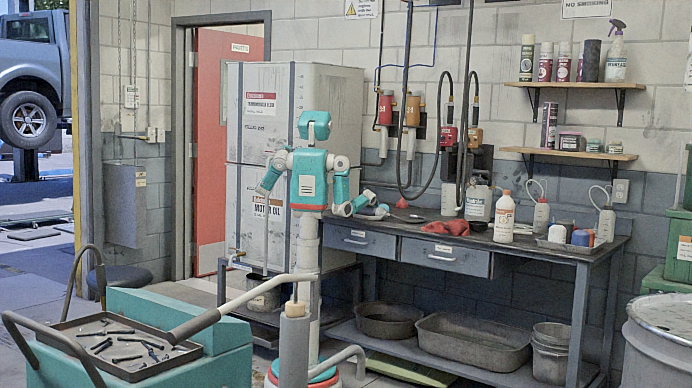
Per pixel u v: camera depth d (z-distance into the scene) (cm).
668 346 183.1
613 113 312.9
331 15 406.4
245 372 181.5
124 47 466.6
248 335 180.6
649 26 299.9
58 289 489.2
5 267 544.9
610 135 314.6
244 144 381.9
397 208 371.1
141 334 183.4
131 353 169.5
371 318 374.3
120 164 459.4
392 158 389.7
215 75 522.6
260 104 371.2
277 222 372.2
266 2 437.3
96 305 455.3
